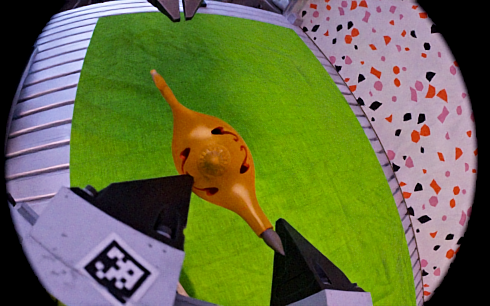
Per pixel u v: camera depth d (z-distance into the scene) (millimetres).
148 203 70
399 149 419
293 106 388
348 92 519
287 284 94
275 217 273
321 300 69
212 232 236
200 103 312
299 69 464
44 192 171
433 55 270
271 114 355
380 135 466
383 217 356
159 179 92
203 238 229
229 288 211
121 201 61
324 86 473
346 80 528
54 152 196
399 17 311
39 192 167
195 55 359
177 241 61
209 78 343
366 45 434
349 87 525
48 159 189
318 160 349
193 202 244
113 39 311
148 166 243
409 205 400
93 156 219
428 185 348
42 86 217
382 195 383
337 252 282
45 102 212
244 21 495
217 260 223
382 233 336
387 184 408
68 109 227
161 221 70
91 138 226
